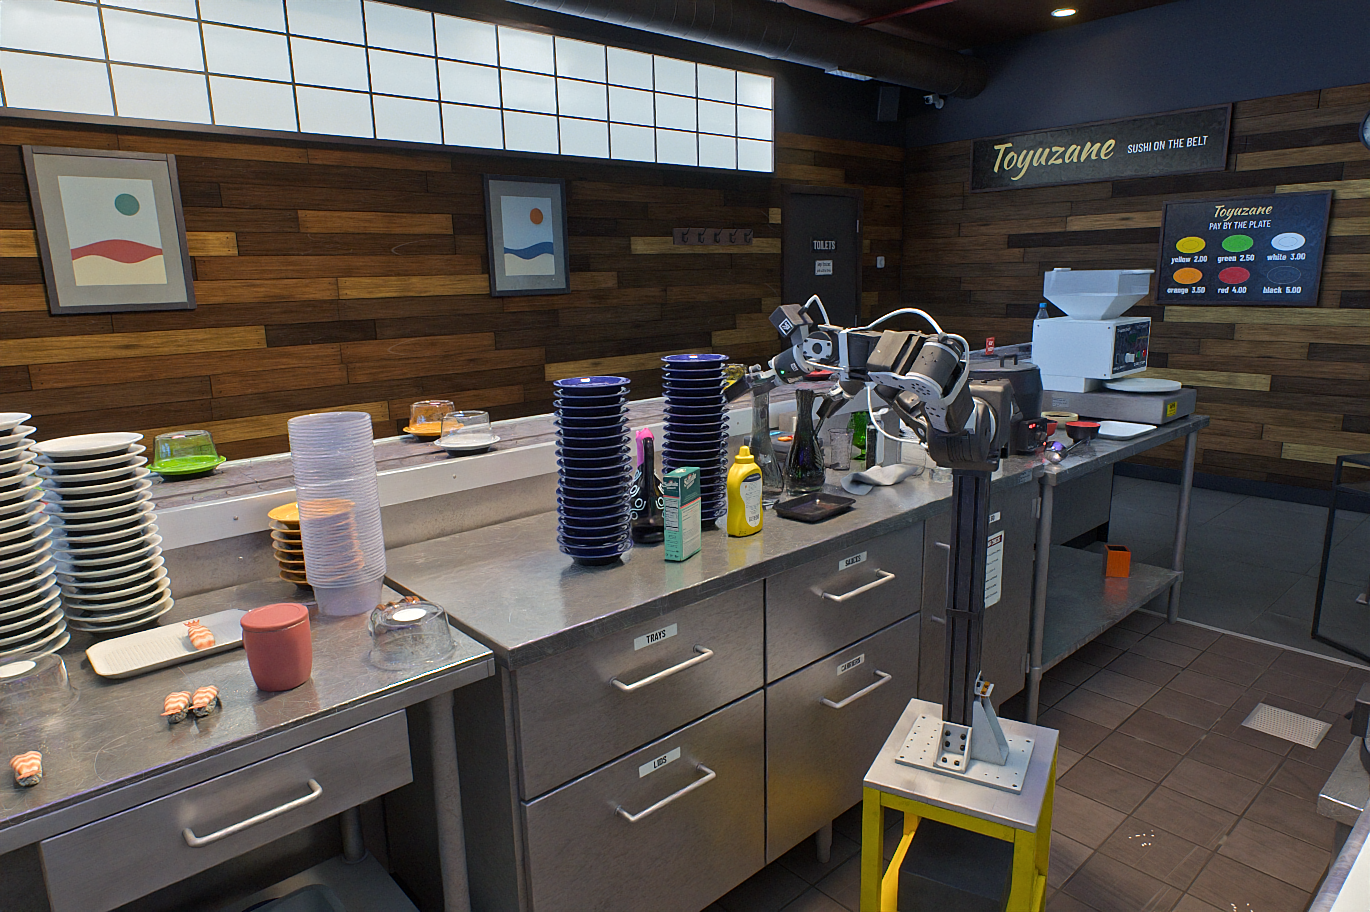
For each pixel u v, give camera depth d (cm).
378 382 420.4
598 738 149.1
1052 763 176.4
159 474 178.3
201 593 160.5
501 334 461.7
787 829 190.7
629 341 520.5
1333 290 488.9
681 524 168.2
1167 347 557.6
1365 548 434.0
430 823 170.9
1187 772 248.1
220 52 350.3
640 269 518.3
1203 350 542.3
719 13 441.8
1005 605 246.3
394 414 428.0
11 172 316.3
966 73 598.0
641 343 527.0
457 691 150.4
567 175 474.5
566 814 146.7
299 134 372.7
